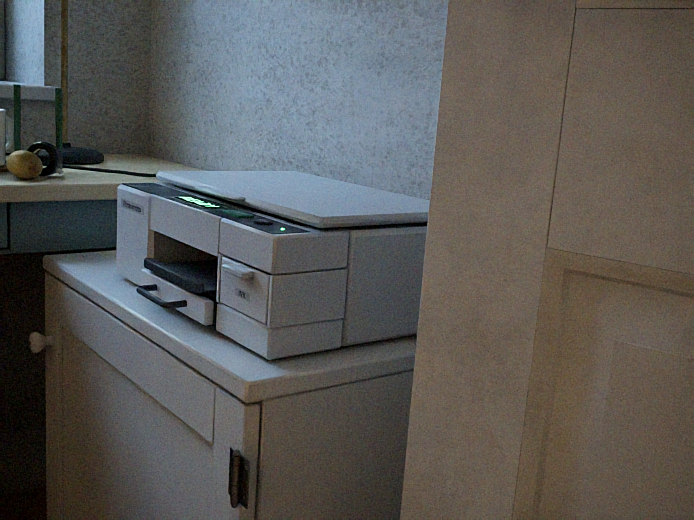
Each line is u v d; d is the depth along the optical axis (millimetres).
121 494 1073
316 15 1302
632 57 580
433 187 692
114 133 1783
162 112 1767
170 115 1737
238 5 1488
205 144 1623
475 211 671
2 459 1762
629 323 613
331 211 880
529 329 654
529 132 634
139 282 1066
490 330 676
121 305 1006
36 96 1643
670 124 570
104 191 1288
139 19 1764
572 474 657
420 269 930
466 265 682
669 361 594
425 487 735
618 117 591
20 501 1761
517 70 633
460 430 705
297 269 825
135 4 1752
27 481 1807
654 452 609
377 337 911
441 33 1085
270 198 944
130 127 1803
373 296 895
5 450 1762
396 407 905
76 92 1715
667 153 573
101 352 1074
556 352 651
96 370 1113
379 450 903
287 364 833
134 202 1061
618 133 592
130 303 1011
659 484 610
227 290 882
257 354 857
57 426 1244
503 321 667
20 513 1713
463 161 672
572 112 611
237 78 1508
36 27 1685
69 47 1687
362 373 861
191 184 1050
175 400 904
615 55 587
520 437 671
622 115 589
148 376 958
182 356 878
